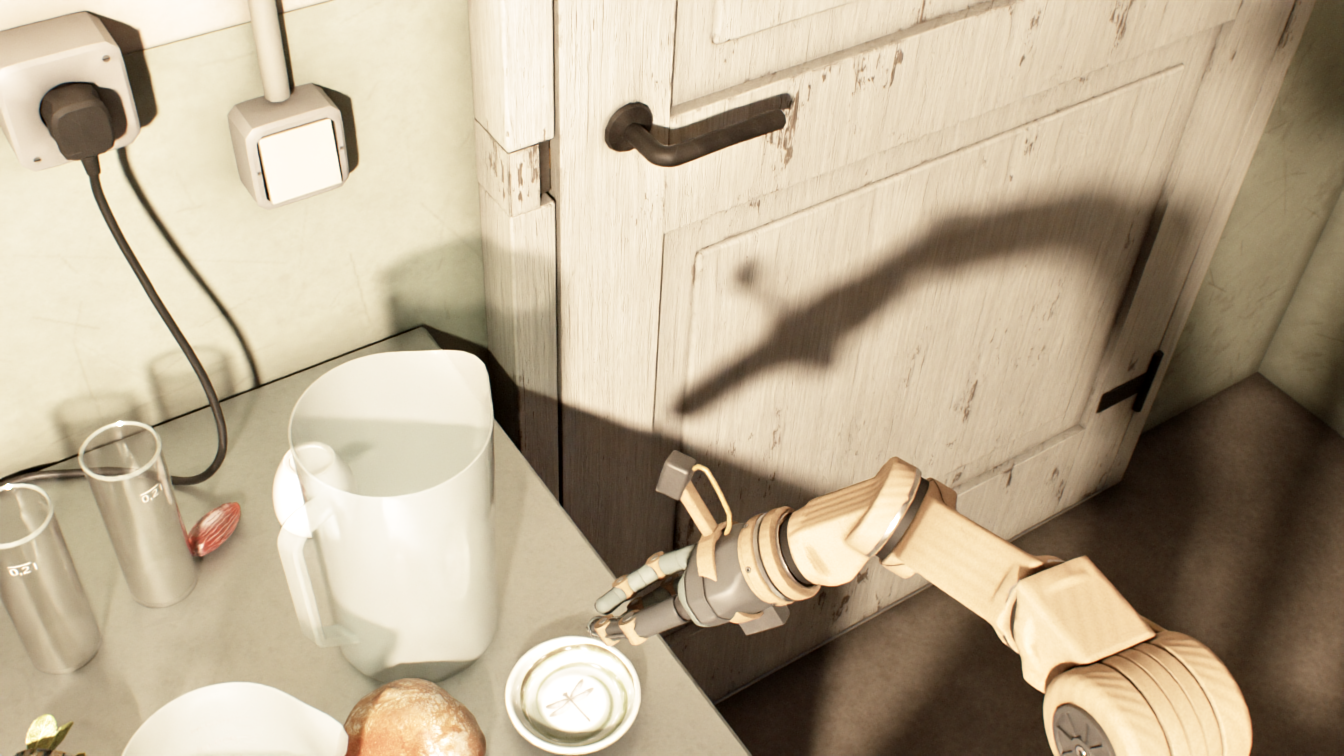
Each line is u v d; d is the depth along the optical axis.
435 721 0.941
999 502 2.142
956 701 2.046
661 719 1.019
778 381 1.611
